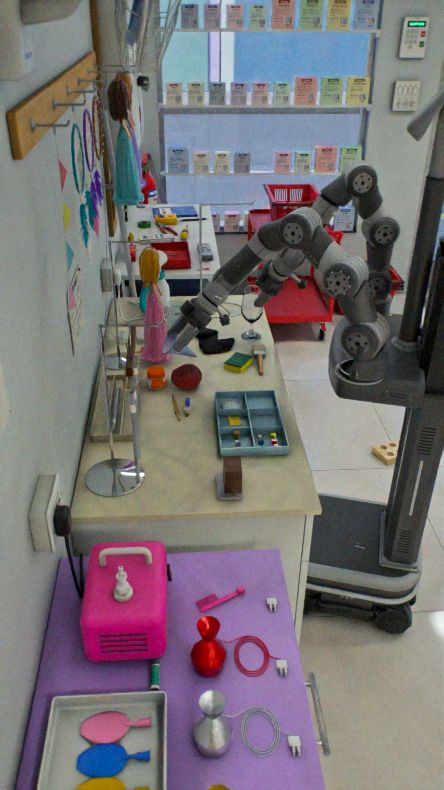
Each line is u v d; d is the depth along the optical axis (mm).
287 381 3596
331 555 2148
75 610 1207
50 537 1083
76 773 953
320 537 2219
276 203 3638
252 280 4427
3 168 969
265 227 1626
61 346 1398
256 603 1224
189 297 2447
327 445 3090
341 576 2086
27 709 1026
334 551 2163
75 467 1536
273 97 3927
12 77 904
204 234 2926
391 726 1908
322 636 2173
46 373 1237
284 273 1935
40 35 1264
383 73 3898
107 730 1002
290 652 1134
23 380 1056
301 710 1042
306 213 1566
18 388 1023
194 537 1479
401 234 4436
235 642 1150
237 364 1960
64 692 1066
